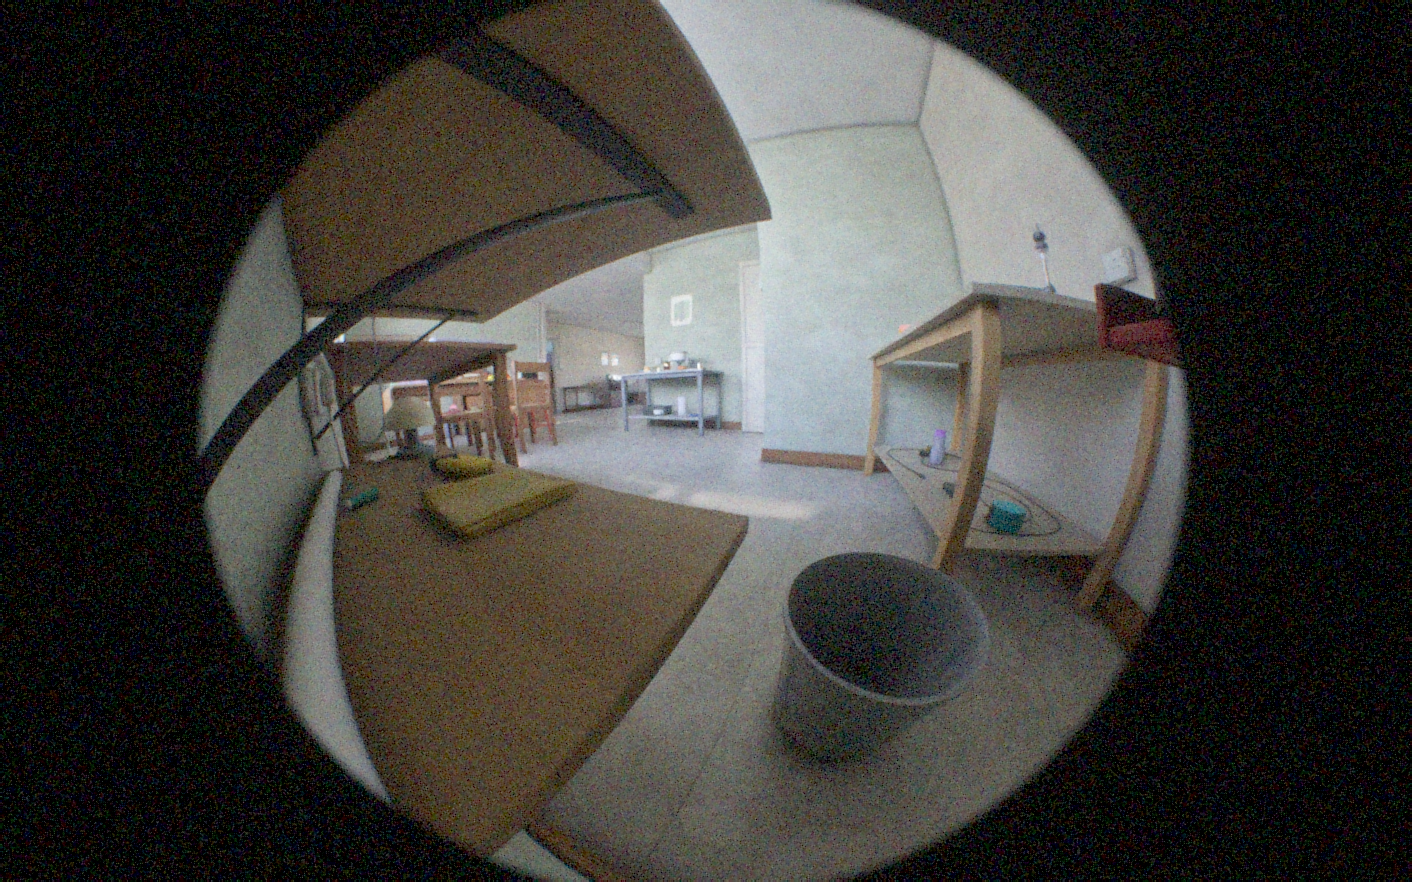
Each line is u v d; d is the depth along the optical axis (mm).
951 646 200
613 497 260
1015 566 474
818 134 1058
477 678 65
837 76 574
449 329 3183
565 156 150
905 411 1341
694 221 286
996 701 182
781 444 1724
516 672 73
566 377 6742
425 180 119
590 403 7419
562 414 6311
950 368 1166
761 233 1453
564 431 3423
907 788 120
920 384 1269
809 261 1381
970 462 361
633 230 300
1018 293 241
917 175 904
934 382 1228
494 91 64
